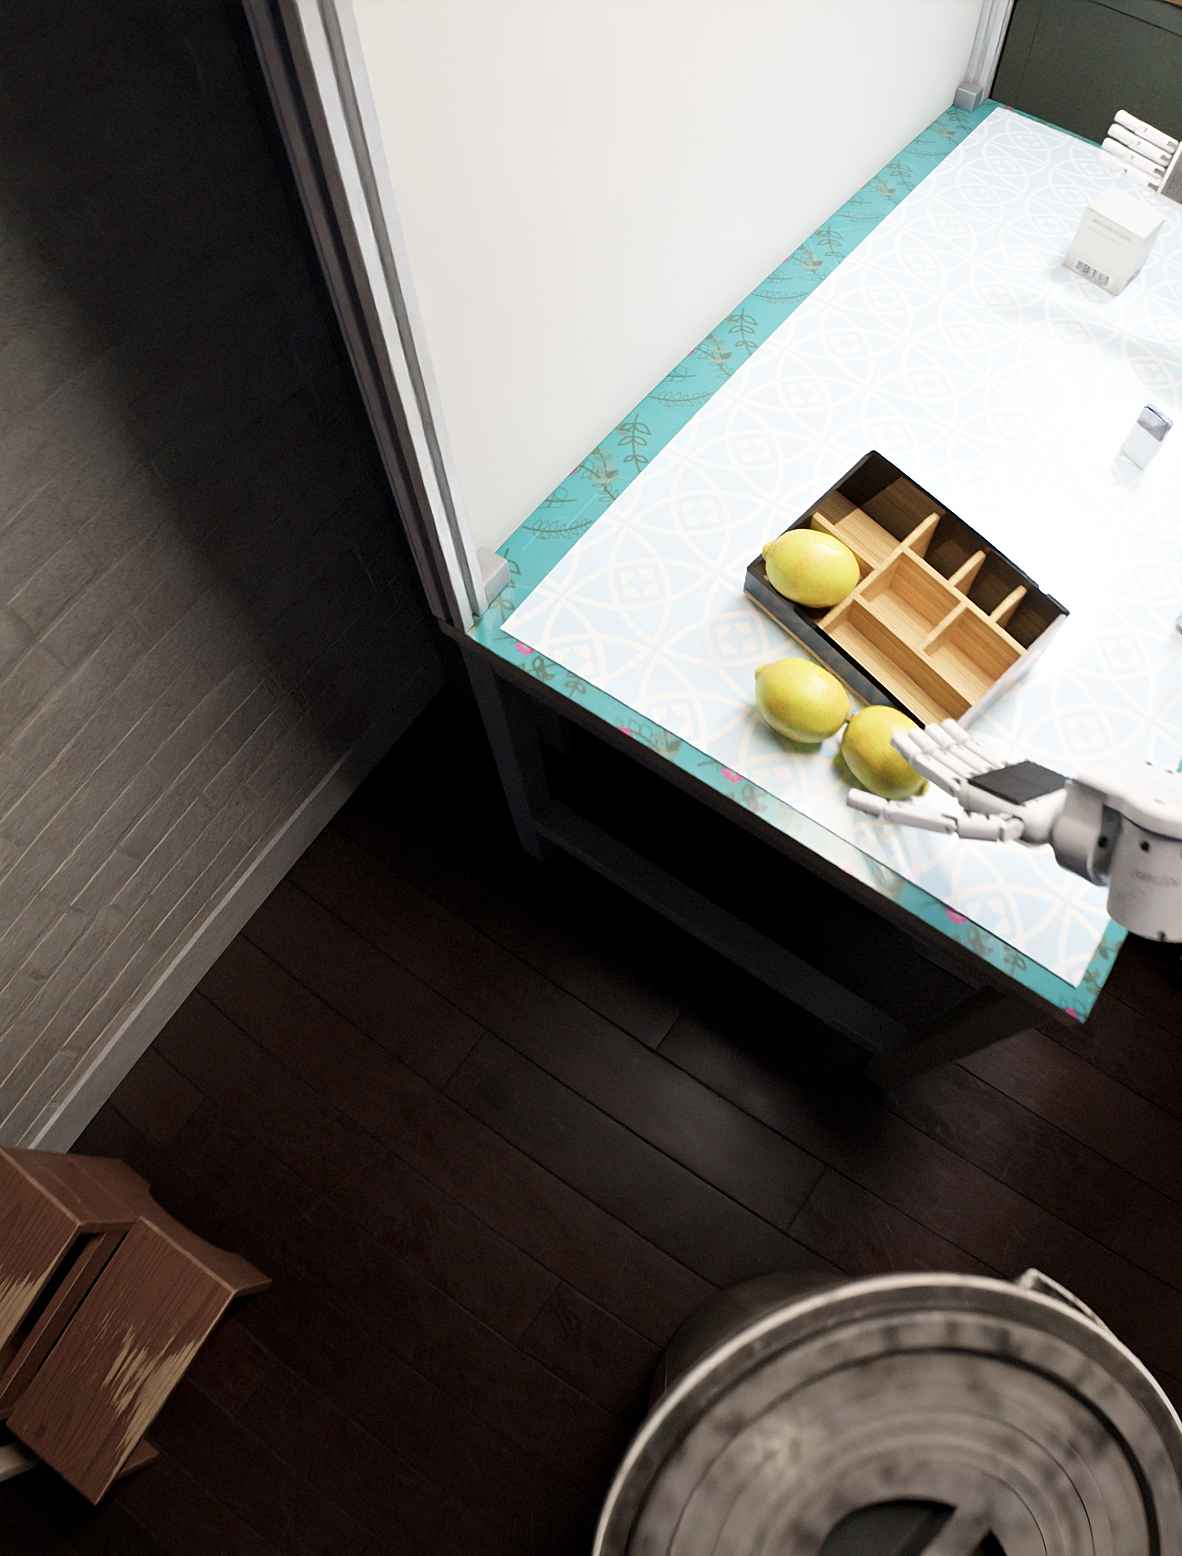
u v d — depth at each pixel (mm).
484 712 1176
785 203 1103
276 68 446
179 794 1291
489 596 978
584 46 643
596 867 1439
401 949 1601
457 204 649
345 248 556
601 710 935
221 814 1407
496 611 985
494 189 671
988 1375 680
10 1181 1083
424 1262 1396
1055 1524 623
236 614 1195
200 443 977
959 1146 1434
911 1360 689
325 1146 1472
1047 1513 628
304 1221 1424
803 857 925
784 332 1142
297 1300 1373
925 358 1120
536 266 776
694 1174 1440
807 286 1183
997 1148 1429
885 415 1080
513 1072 1513
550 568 1005
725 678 942
